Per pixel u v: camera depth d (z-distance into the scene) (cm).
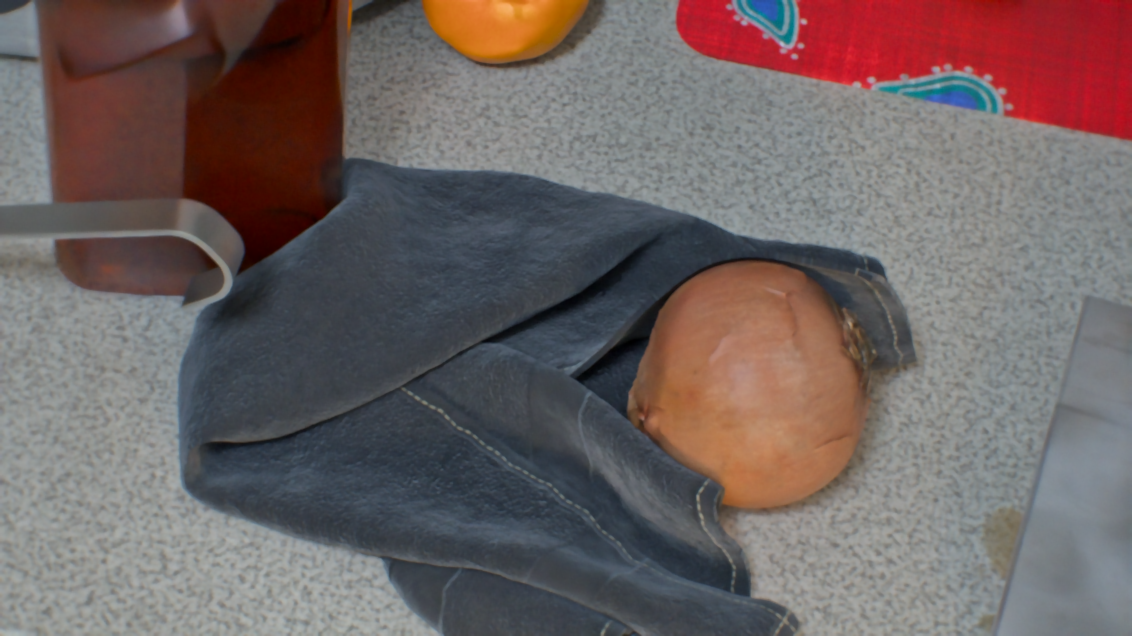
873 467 92.3
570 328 93.1
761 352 85.6
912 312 96.5
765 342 85.7
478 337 90.3
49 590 86.6
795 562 89.7
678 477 86.3
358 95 100.5
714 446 86.1
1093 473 91.4
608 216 93.7
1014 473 92.6
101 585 86.8
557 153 99.6
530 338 92.5
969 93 103.0
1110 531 90.0
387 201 93.5
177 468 89.8
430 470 88.8
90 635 85.7
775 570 89.4
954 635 88.5
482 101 100.8
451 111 100.4
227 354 89.4
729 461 86.2
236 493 88.2
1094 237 99.4
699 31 103.7
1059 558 89.2
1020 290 97.5
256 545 88.3
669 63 102.8
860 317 91.0
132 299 93.9
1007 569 90.2
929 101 102.8
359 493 88.0
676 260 94.1
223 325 90.2
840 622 88.4
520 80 101.6
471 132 99.8
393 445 89.2
